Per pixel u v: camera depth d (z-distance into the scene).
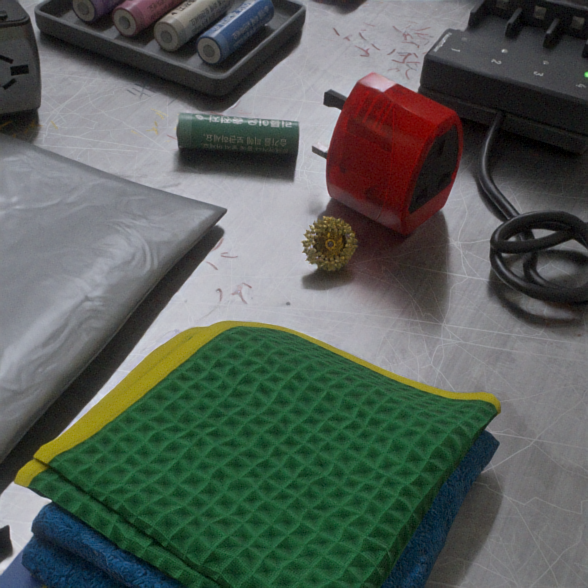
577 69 0.586
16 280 0.456
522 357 0.467
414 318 0.479
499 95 0.581
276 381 0.400
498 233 0.500
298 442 0.379
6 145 0.543
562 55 0.638
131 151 0.554
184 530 0.345
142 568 0.343
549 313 0.490
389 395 0.402
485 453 0.403
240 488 0.362
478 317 0.483
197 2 0.631
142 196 0.514
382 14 0.688
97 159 0.546
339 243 0.497
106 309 0.442
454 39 0.600
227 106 0.594
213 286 0.483
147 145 0.560
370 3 0.697
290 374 0.403
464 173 0.566
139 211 0.497
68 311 0.434
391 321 0.476
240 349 0.411
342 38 0.661
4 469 0.398
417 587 0.361
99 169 0.540
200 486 0.361
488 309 0.488
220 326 0.423
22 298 0.442
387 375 0.432
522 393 0.450
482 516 0.401
